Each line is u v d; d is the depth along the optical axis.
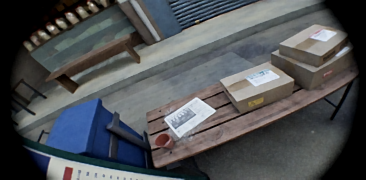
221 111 0.634
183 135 0.609
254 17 1.994
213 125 0.597
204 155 0.944
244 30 1.835
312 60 0.482
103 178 0.400
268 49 1.550
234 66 1.531
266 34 1.794
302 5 1.822
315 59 0.468
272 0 2.327
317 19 1.669
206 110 0.658
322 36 0.507
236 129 0.547
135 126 1.369
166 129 0.678
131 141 0.691
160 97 1.568
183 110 0.707
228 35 1.839
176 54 1.921
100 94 1.992
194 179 0.713
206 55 1.901
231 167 0.830
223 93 0.708
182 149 0.562
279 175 0.705
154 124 0.711
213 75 1.539
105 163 0.436
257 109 0.580
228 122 0.582
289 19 1.856
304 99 0.533
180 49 1.996
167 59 1.901
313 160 0.689
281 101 0.566
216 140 0.542
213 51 1.917
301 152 0.746
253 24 1.832
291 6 1.902
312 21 1.672
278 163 0.753
